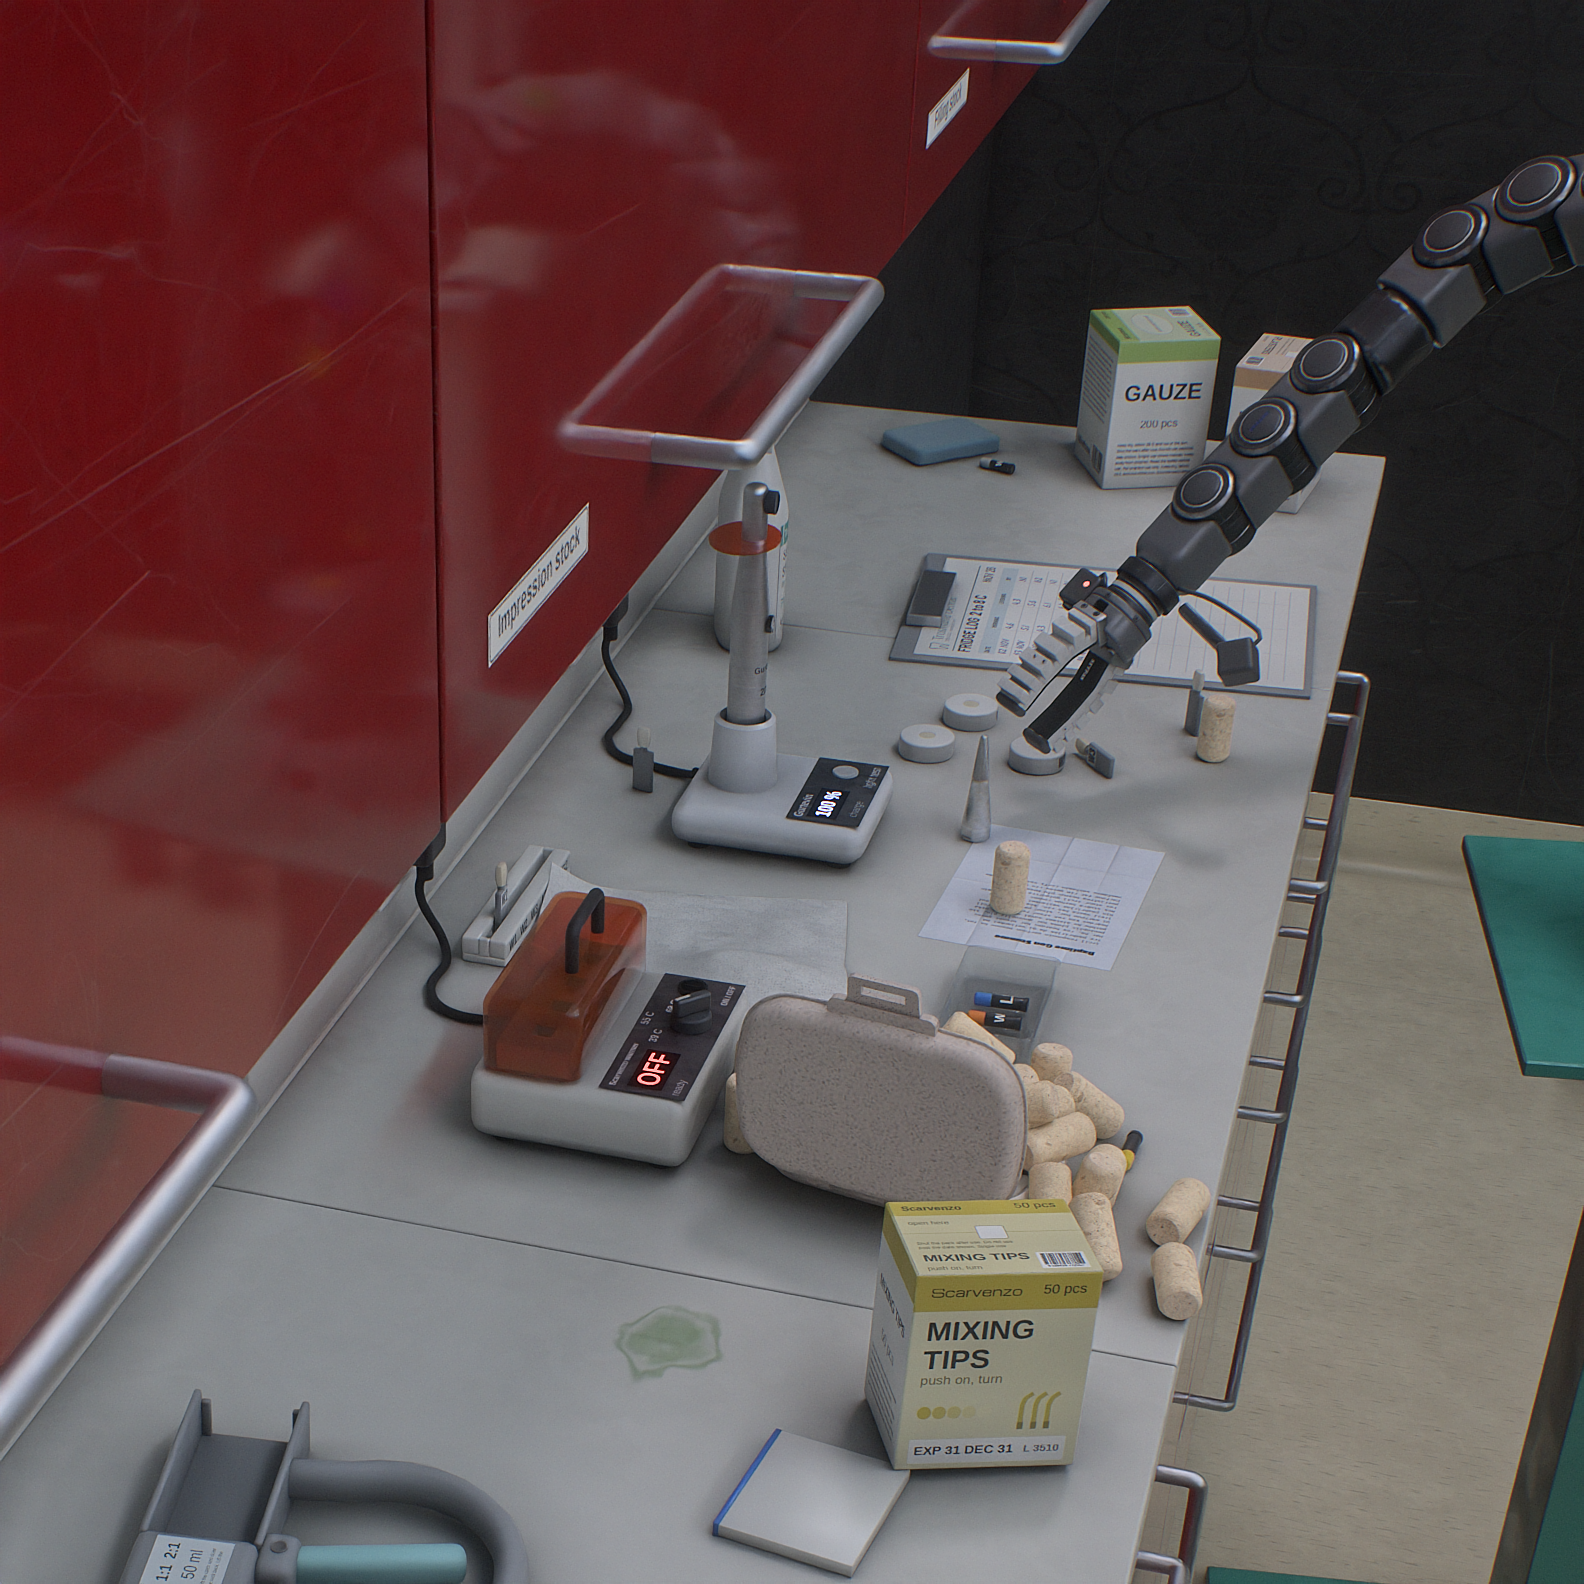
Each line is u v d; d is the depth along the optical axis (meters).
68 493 0.561
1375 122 3.393
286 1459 1.342
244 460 0.641
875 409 2.715
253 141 0.616
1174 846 1.943
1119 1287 1.510
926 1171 1.508
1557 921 2.028
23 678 0.556
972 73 1.430
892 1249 1.361
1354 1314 3.022
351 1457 1.392
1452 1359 2.955
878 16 1.196
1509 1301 3.040
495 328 0.792
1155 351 2.463
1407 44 3.339
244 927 0.690
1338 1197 3.209
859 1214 1.569
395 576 0.749
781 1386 1.439
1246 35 3.387
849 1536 1.330
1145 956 1.814
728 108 0.990
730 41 0.977
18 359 0.532
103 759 0.597
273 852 0.699
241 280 0.622
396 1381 1.443
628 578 0.972
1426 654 3.707
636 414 0.946
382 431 0.721
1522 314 3.453
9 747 0.555
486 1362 1.457
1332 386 1.867
